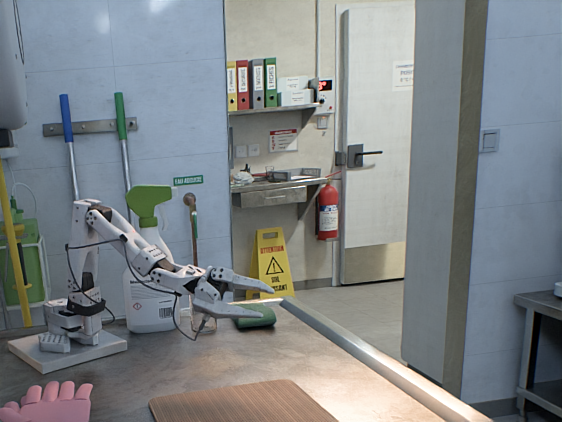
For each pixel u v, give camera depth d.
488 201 2.222
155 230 1.050
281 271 4.364
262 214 4.578
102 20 1.883
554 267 2.335
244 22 4.179
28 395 0.811
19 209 1.839
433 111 2.492
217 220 2.108
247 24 4.185
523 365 2.358
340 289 4.700
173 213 2.081
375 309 4.102
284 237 4.653
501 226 2.257
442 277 2.566
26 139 1.951
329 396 0.762
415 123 2.631
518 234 2.275
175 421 0.718
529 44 2.077
